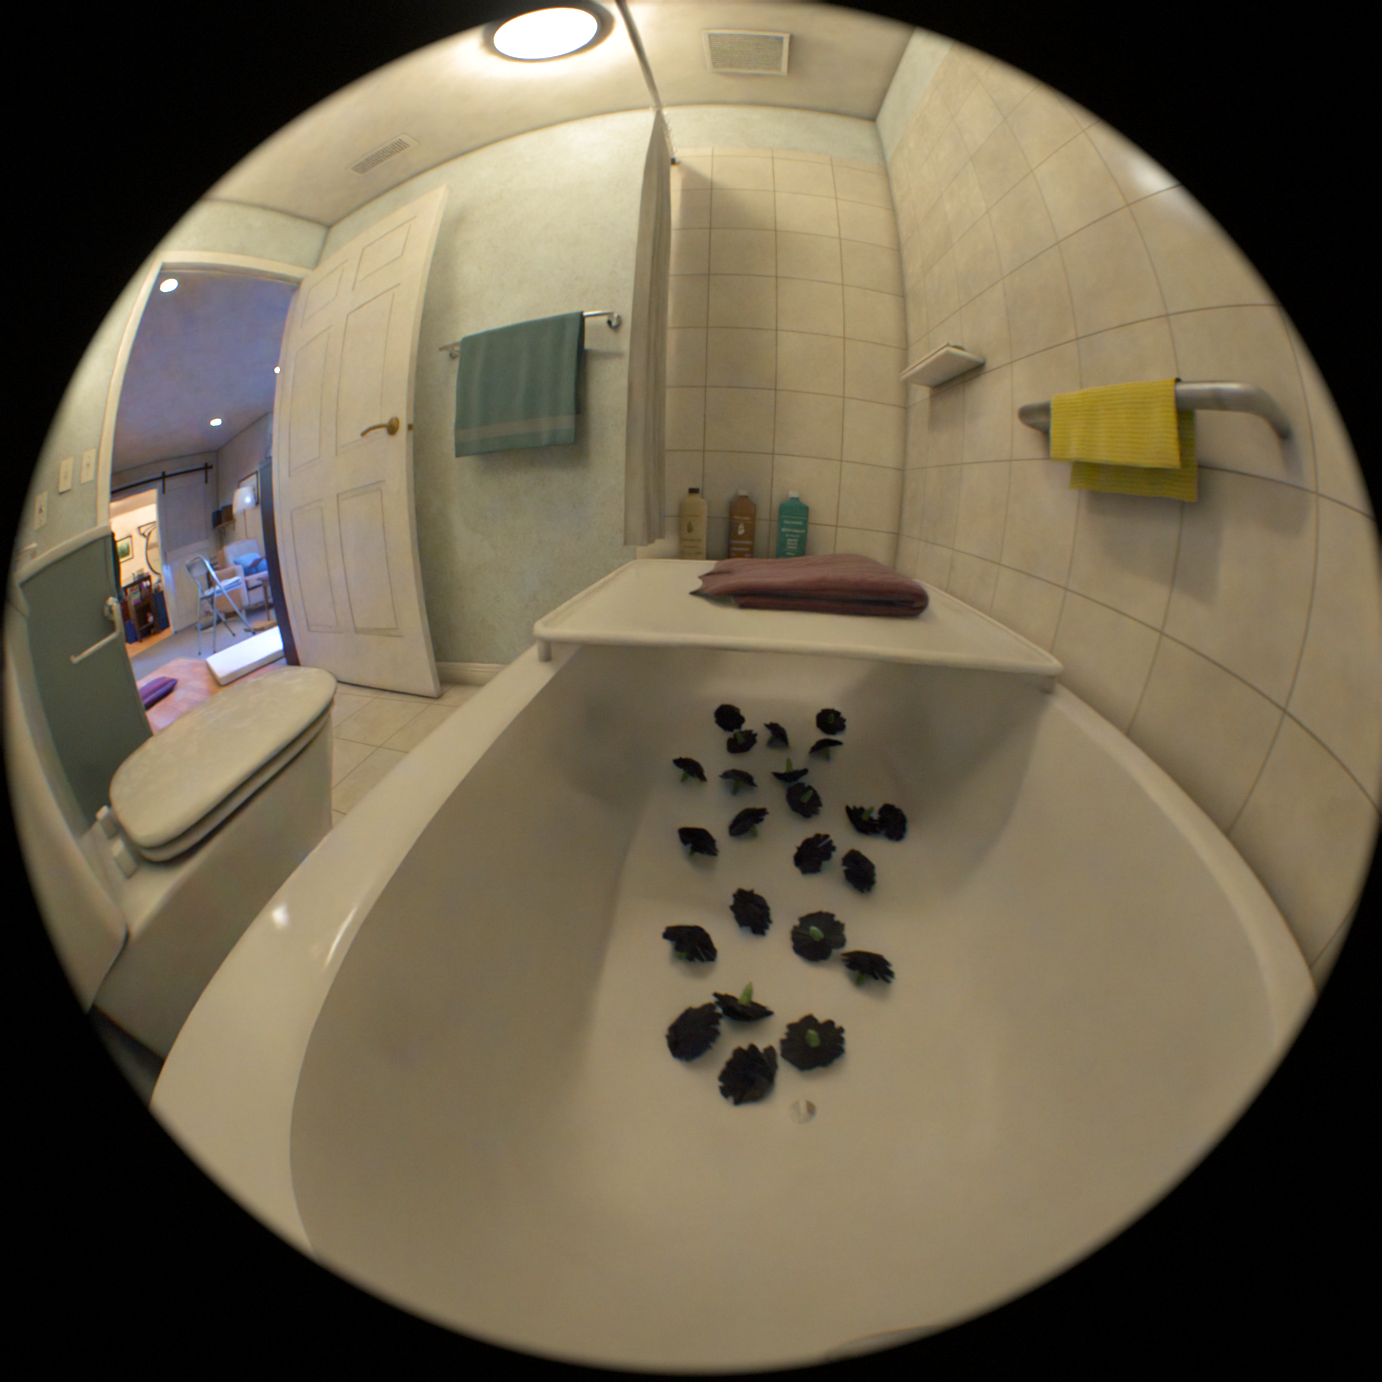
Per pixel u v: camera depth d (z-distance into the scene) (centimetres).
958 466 76.3
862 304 87.1
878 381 97.8
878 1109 27.1
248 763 29.2
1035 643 54.9
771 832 71.2
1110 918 24.5
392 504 109.5
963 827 57.5
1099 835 30.1
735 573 69.0
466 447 108.4
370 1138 7.5
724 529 121.7
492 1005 25.7
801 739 99.4
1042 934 33.6
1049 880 36.0
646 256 63.8
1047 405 36.6
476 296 91.0
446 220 72.5
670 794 79.7
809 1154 23.2
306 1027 9.0
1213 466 15.8
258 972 9.9
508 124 42.3
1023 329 41.3
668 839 68.8
